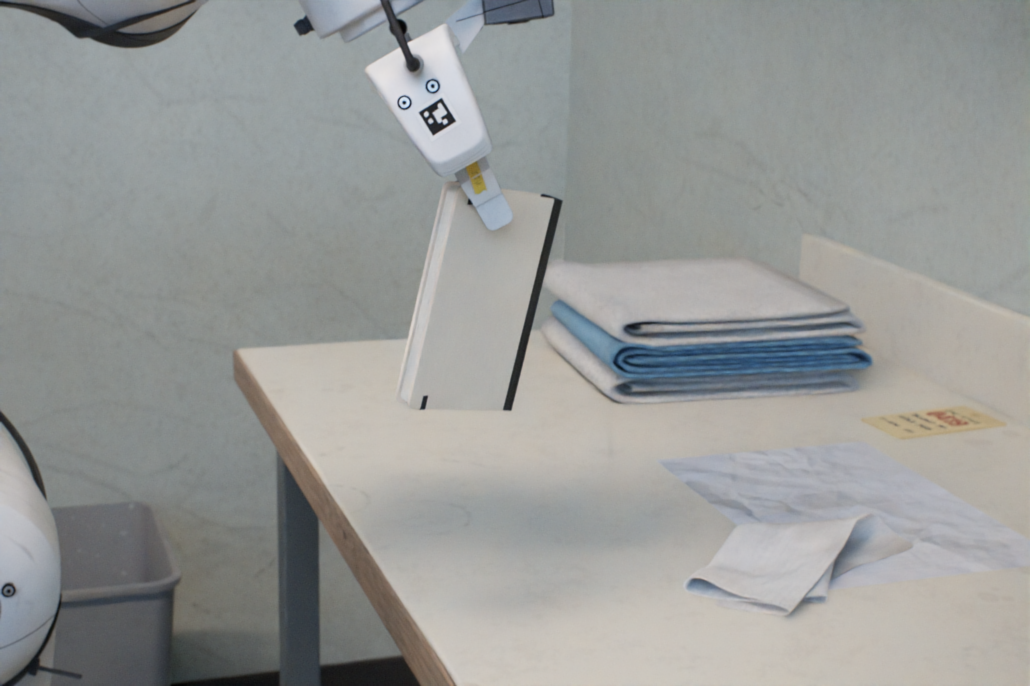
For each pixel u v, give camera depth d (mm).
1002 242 1620
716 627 1117
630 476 1409
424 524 1290
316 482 1391
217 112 2552
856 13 1851
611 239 2589
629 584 1185
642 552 1244
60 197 2512
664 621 1125
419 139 902
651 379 1612
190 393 2659
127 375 2618
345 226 2666
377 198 2671
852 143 1877
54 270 2538
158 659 2150
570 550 1244
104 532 2378
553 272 1760
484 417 1561
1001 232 1620
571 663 1059
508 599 1154
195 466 2695
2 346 2544
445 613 1129
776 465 1445
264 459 2729
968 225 1672
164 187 2557
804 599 1163
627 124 2498
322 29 965
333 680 2863
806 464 1449
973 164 1657
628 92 2486
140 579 2404
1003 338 1595
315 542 1818
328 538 2804
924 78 1730
